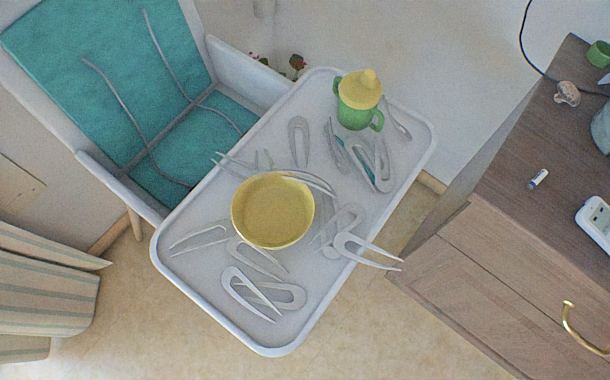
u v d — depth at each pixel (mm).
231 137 818
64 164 924
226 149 805
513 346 846
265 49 1362
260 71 736
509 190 506
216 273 529
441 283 862
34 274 897
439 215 831
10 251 824
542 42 710
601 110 530
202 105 841
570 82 551
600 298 484
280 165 603
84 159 646
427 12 851
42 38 494
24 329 852
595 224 466
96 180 1061
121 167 759
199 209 569
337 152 578
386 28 975
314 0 1075
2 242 769
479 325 897
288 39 1314
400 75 1075
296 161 591
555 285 542
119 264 1272
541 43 713
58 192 962
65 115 603
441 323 1202
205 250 543
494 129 982
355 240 533
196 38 761
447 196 988
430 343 1176
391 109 650
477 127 1021
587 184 511
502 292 682
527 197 501
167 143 811
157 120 776
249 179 533
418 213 1363
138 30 625
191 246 530
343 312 1215
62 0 489
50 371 1115
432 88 1028
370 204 576
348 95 560
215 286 521
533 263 542
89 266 1149
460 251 679
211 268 532
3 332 812
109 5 555
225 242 548
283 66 1476
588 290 492
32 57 495
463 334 1034
